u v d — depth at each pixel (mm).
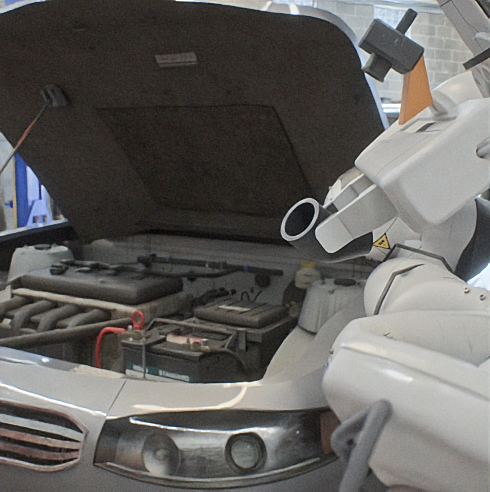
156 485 1300
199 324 1819
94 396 1427
